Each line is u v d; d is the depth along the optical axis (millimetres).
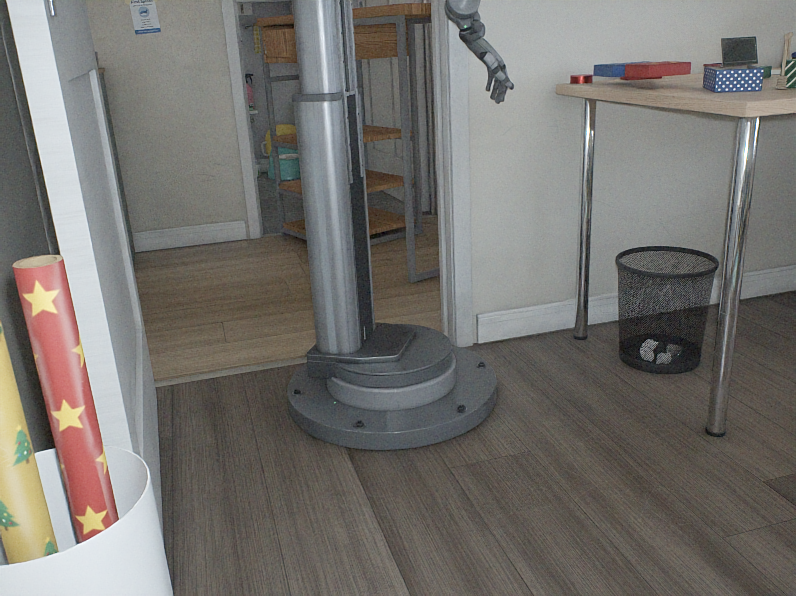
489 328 2202
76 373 684
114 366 1022
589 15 2001
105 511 734
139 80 3186
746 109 1352
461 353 2038
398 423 1688
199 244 3465
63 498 823
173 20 3151
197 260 3225
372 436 1659
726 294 1547
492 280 2171
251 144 3432
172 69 3210
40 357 668
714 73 1549
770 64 2213
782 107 1371
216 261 3196
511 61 1978
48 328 658
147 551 717
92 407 707
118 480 816
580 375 1980
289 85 5198
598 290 2290
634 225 2253
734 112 1381
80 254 963
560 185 2137
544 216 2154
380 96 4230
